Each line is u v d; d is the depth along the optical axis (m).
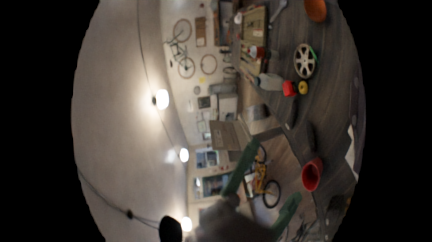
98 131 0.295
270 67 0.525
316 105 0.215
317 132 0.212
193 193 3.652
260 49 0.388
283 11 0.252
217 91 3.739
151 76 1.851
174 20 2.059
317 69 0.178
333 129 0.118
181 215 2.299
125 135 0.891
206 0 1.913
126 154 0.845
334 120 0.114
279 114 0.501
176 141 3.496
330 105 0.133
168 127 2.867
